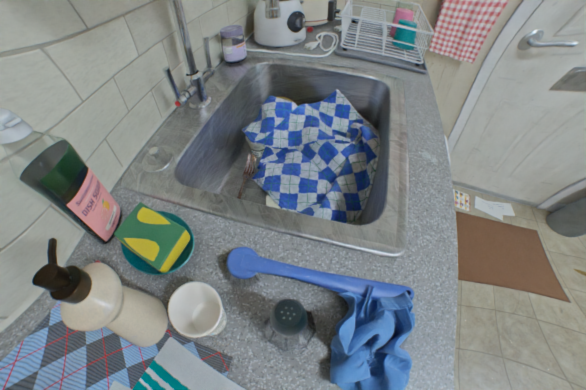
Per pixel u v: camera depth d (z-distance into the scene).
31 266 0.294
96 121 0.361
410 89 0.605
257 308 0.313
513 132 1.112
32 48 0.255
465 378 0.905
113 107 0.390
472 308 1.092
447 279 0.323
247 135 0.655
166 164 0.450
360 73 0.639
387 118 0.548
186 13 0.490
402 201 0.398
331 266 0.345
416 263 0.341
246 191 0.633
